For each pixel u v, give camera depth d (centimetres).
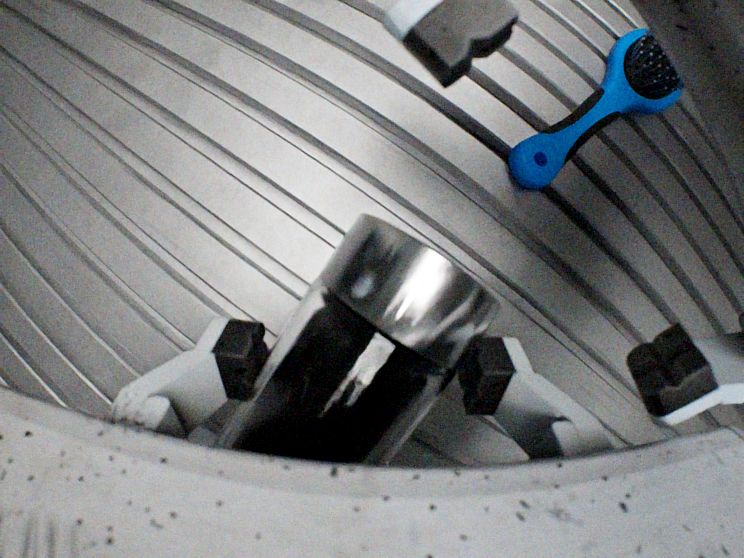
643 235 19.9
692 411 5.5
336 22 17.0
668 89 17.1
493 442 18.3
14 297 16.1
